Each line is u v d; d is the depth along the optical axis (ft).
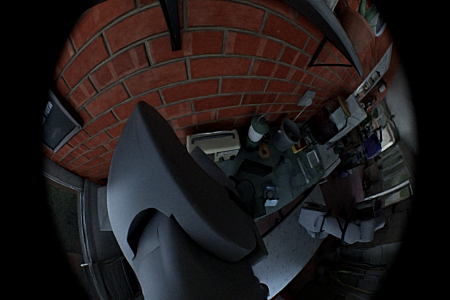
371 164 6.699
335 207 5.078
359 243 2.383
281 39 0.790
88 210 1.016
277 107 1.871
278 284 1.228
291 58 1.008
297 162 2.228
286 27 0.671
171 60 0.725
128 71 0.570
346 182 6.126
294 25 0.647
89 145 0.761
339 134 2.396
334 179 5.886
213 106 1.404
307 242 1.585
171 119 1.315
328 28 0.291
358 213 4.566
